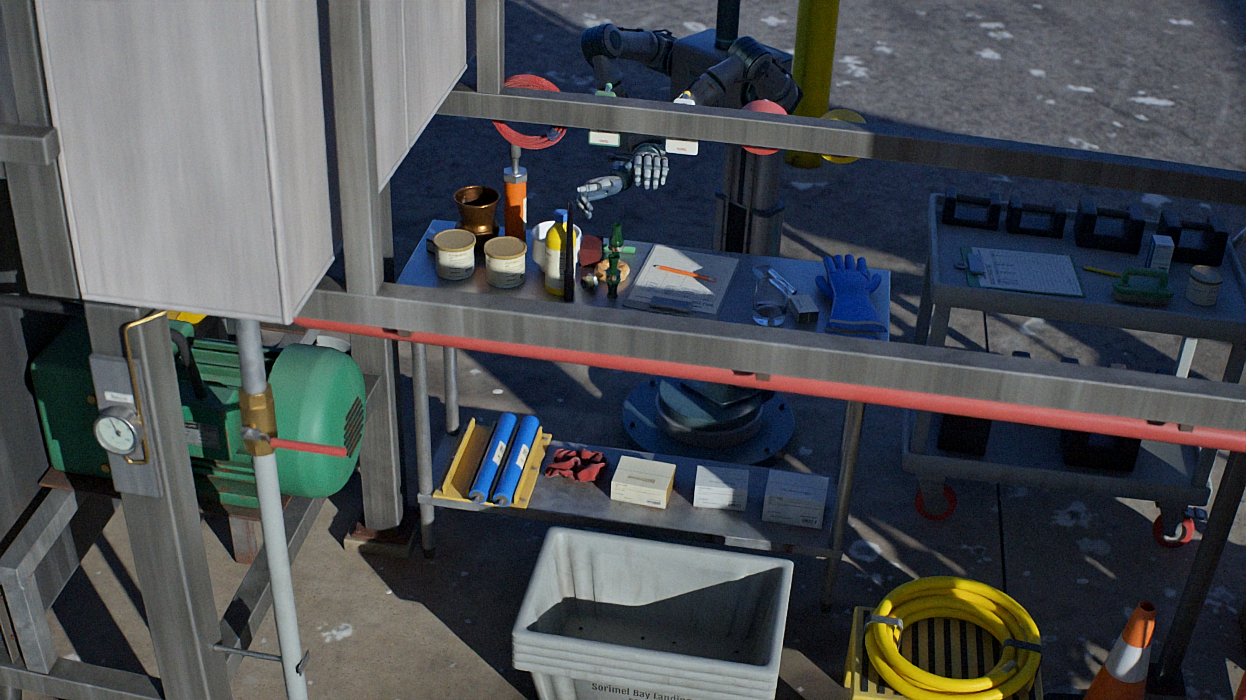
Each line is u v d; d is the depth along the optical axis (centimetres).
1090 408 225.7
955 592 352.5
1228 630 384.7
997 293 372.9
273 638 373.2
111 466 242.5
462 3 299.4
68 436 283.8
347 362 281.8
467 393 470.6
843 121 303.4
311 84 217.2
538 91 310.7
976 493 434.9
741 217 422.0
